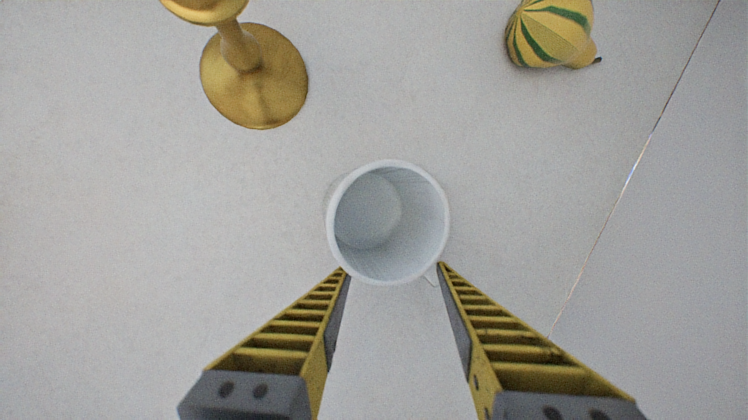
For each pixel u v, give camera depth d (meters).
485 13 0.250
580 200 0.296
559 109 0.278
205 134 0.210
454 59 0.248
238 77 0.195
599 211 0.303
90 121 0.194
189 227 0.214
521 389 0.087
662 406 0.206
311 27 0.219
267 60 0.199
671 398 0.203
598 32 0.279
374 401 0.265
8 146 0.185
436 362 0.276
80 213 0.198
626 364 0.235
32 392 0.202
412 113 0.245
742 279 0.200
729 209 0.223
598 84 0.286
